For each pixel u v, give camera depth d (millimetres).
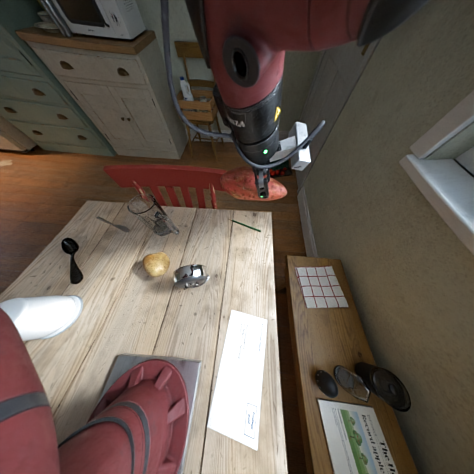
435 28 579
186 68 1621
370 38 100
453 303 446
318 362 603
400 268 568
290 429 828
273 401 344
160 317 429
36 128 1913
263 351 383
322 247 1079
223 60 148
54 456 129
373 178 709
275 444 318
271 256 511
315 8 94
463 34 507
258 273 482
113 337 412
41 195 1739
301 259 812
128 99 1566
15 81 1557
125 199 1693
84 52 1346
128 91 1504
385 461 499
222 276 481
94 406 354
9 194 1748
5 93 1658
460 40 510
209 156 2070
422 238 514
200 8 127
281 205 1588
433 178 489
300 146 251
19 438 114
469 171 494
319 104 1369
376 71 786
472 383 423
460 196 450
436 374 481
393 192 614
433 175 495
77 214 629
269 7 106
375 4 80
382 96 727
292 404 867
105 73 1416
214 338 400
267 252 519
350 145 888
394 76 687
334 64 1225
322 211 1117
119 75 1410
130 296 461
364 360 606
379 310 638
